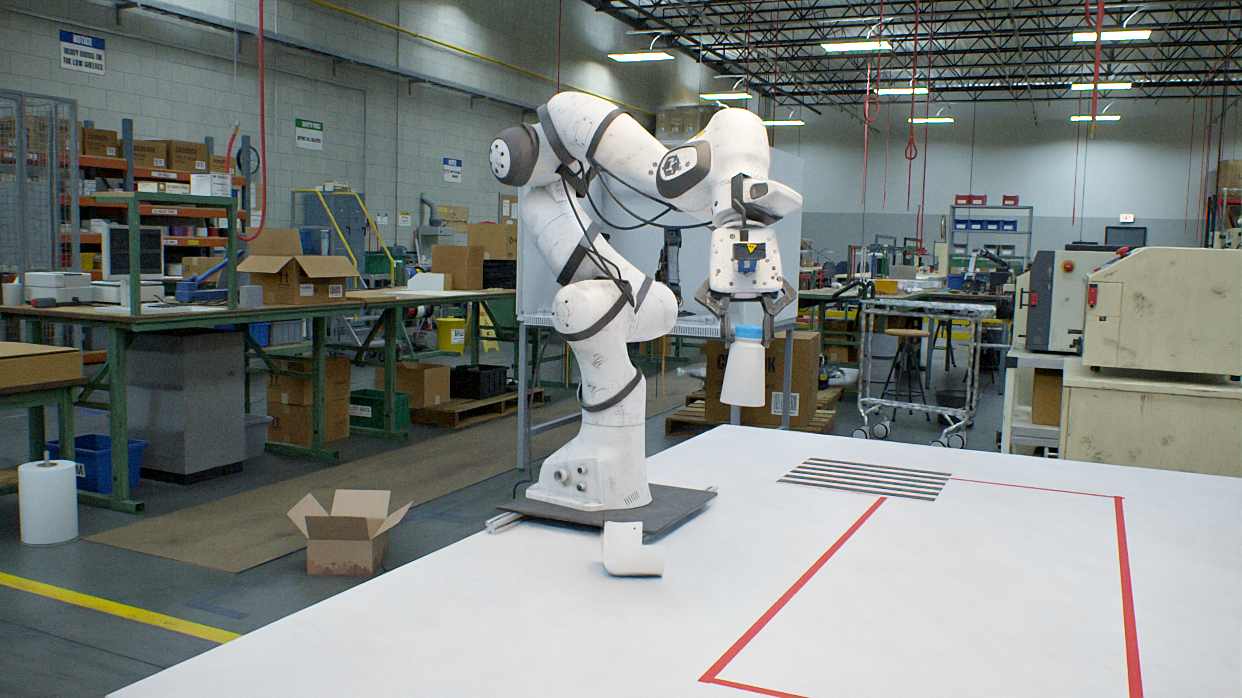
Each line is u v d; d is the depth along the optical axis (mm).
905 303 6142
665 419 7144
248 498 4643
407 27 14123
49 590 3368
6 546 3819
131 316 4123
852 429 6951
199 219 10960
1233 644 1226
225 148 11229
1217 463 2959
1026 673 1132
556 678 1091
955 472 2179
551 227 1770
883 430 6592
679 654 1165
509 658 1140
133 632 3046
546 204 1793
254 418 5614
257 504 4545
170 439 4851
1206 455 2970
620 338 1673
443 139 15124
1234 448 2938
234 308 4619
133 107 10069
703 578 1437
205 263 7933
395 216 14178
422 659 1129
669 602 1336
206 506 4481
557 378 9136
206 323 4484
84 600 3291
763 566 1499
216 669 1081
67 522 3890
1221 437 2950
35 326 4512
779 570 1482
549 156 1753
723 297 1393
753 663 1145
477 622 1245
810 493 1958
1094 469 2245
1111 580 1468
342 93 12970
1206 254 2972
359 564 3647
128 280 4351
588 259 1748
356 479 5080
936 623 1283
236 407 5112
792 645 1200
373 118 13582
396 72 13708
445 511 4553
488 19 16032
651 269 6092
